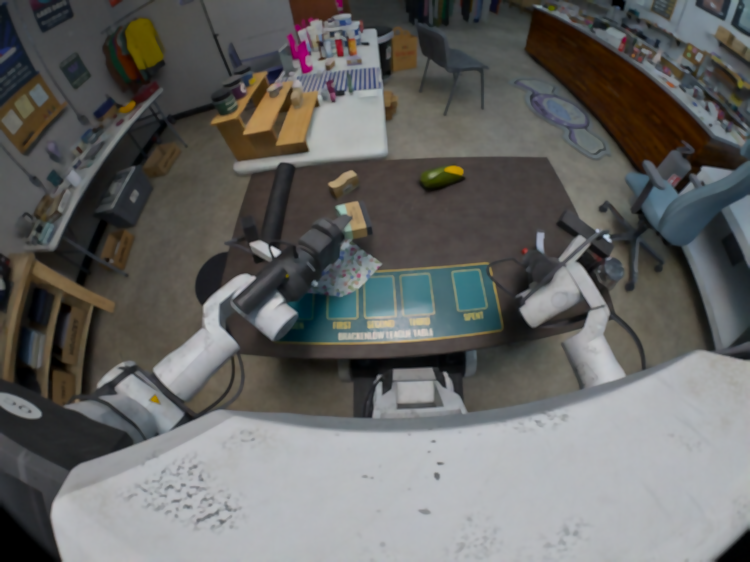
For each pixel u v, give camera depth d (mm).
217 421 52
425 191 824
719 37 995
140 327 1278
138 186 1787
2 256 506
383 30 2138
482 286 647
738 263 979
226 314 399
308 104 1025
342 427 62
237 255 729
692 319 1062
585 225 421
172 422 203
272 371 1179
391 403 420
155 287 1445
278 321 378
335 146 965
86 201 1541
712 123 958
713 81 1560
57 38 712
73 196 1009
